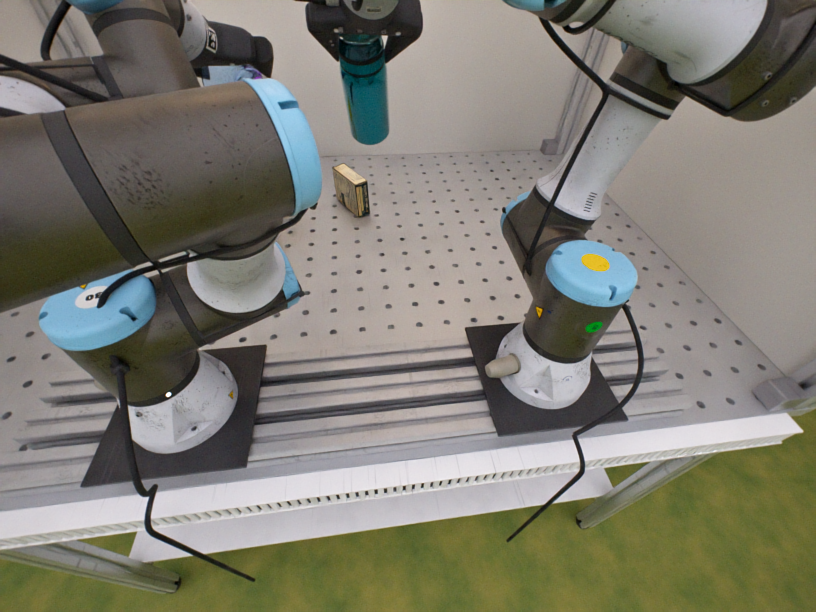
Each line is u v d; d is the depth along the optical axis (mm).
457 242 817
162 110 163
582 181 419
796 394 527
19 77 257
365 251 786
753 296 631
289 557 1092
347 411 511
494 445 499
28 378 551
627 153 394
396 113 1033
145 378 363
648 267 775
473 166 1078
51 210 143
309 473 470
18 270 146
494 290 713
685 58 260
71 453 438
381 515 972
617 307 376
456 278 734
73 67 282
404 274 738
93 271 167
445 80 988
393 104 1015
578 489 1031
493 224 871
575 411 488
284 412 488
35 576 1044
